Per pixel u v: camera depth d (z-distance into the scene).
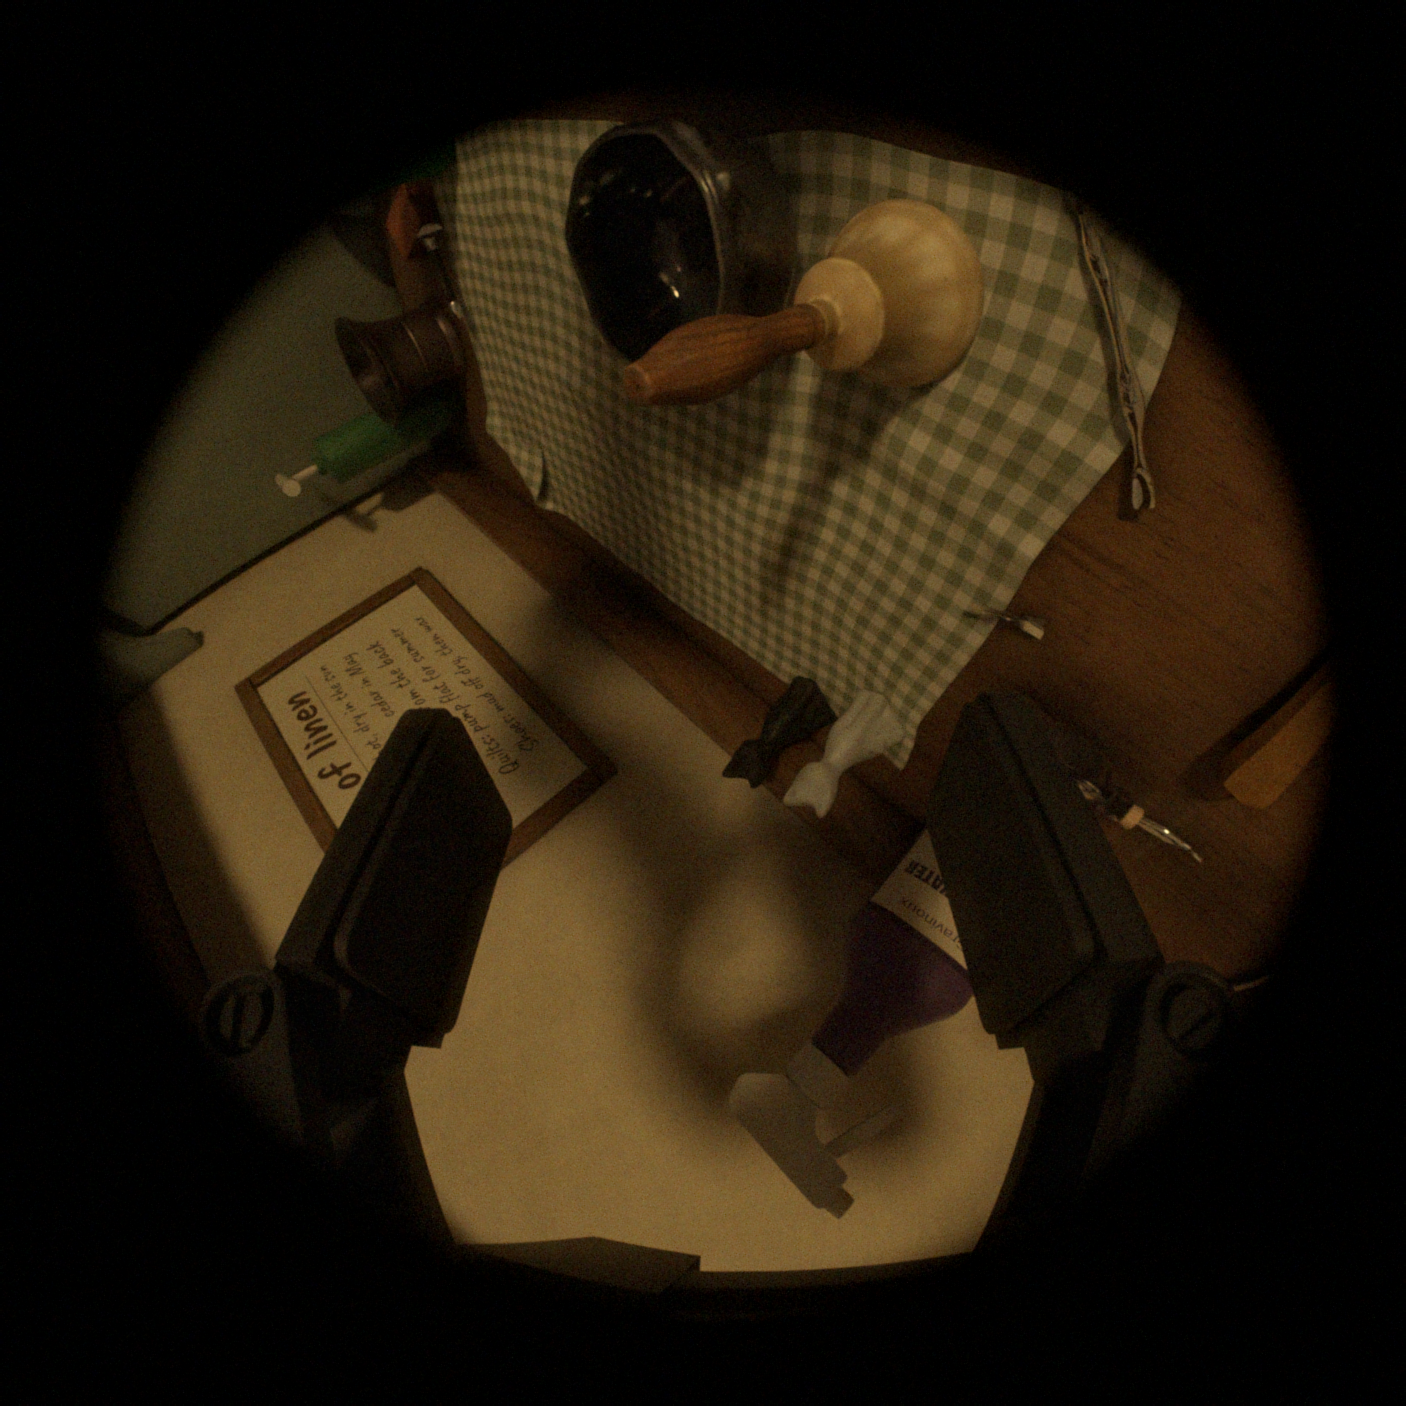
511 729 0.577
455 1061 0.424
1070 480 0.227
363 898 0.056
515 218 0.370
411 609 0.656
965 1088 0.427
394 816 0.064
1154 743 0.277
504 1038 0.436
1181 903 0.323
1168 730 0.266
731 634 0.540
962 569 0.304
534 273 0.402
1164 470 0.198
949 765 0.082
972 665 0.344
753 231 0.202
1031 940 0.057
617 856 0.522
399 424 0.628
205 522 0.605
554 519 0.689
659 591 0.601
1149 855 0.323
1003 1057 0.440
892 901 0.371
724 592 0.501
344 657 0.616
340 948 0.053
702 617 0.562
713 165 0.184
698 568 0.510
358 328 0.494
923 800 0.480
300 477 0.596
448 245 0.456
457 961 0.075
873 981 0.343
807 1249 0.362
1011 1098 0.422
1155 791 0.293
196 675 0.605
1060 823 0.057
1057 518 0.245
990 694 0.073
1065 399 0.210
